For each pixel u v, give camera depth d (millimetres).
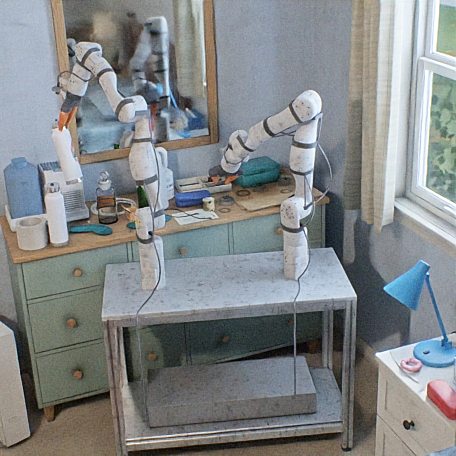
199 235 3532
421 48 3241
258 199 3681
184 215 3570
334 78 3795
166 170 3708
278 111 3993
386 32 3045
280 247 3710
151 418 3301
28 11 3395
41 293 3357
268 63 3880
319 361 3974
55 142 3257
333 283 3169
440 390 2645
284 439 3447
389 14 3019
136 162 3024
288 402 3331
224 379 3436
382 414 2997
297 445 3408
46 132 3607
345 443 3341
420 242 3352
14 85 3483
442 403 2603
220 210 3601
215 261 3386
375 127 3191
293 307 3067
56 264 3335
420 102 3291
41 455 3415
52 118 3594
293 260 3181
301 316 3898
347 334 3134
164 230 3440
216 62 3782
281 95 3967
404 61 3269
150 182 3042
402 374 2819
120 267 3370
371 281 3809
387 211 3385
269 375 3449
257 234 3639
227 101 3873
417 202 3433
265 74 3895
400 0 3041
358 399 3682
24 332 3540
